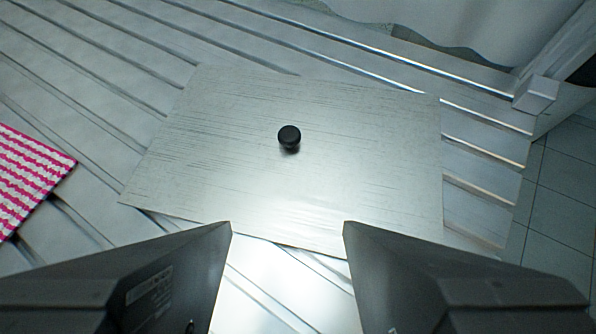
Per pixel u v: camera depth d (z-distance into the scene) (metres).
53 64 0.368
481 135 0.269
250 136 0.277
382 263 0.078
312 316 0.199
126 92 0.333
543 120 0.918
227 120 0.289
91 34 0.398
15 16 0.438
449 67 0.319
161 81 0.354
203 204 0.242
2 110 0.329
